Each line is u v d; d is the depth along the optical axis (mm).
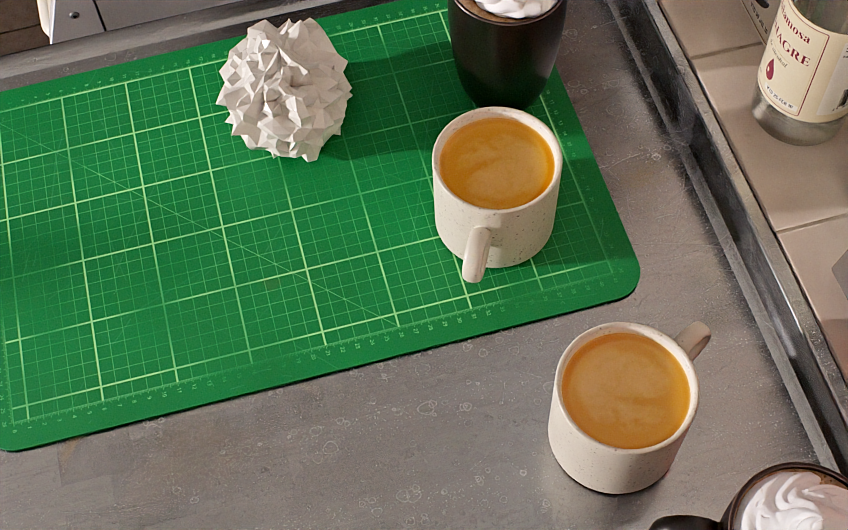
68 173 852
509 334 780
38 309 795
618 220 819
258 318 787
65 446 747
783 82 755
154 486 732
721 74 833
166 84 891
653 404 681
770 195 781
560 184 835
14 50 2052
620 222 818
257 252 813
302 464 738
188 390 762
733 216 796
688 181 837
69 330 786
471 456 737
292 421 752
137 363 773
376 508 722
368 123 867
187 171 850
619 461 669
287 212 829
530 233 769
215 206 834
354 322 784
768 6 821
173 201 837
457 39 800
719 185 808
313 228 822
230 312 790
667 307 787
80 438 750
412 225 821
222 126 869
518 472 731
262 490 730
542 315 783
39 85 895
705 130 810
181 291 799
